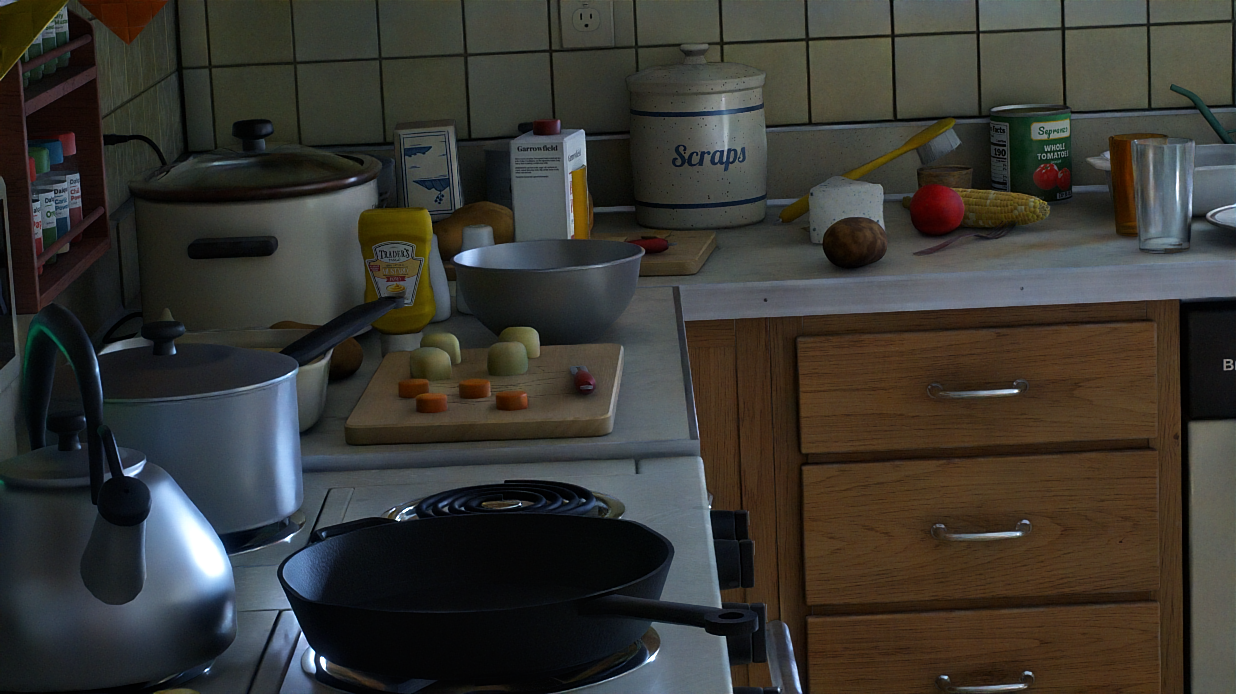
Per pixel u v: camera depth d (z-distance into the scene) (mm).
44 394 2036
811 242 3639
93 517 1923
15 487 1947
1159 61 3947
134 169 3553
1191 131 3952
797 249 3590
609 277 2993
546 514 2114
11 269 2524
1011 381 3404
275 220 2970
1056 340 3396
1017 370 3402
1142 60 3946
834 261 3409
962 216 3638
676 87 3743
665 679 1925
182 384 2287
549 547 2109
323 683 1945
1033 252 3487
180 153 3926
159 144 3754
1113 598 3466
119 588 1899
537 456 2571
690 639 2012
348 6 3934
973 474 3423
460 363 2869
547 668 1905
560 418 2599
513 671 1897
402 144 3711
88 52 2890
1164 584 3463
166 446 2276
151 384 2287
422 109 3958
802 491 3428
